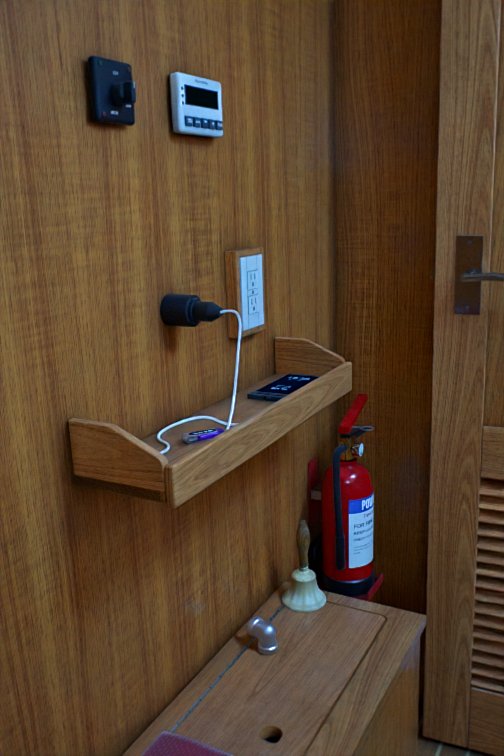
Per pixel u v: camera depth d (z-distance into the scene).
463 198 1.245
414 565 1.578
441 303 1.303
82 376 0.841
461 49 1.190
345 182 1.452
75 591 0.863
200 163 1.022
